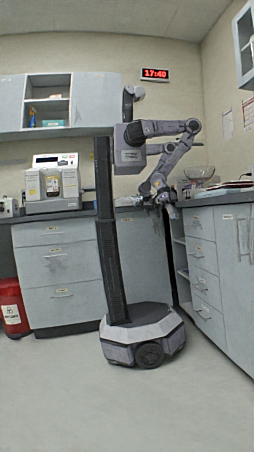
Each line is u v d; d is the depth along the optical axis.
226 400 1.005
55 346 1.428
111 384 1.100
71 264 1.602
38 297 1.473
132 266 1.816
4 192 1.847
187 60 2.720
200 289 1.334
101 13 1.938
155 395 1.040
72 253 1.608
